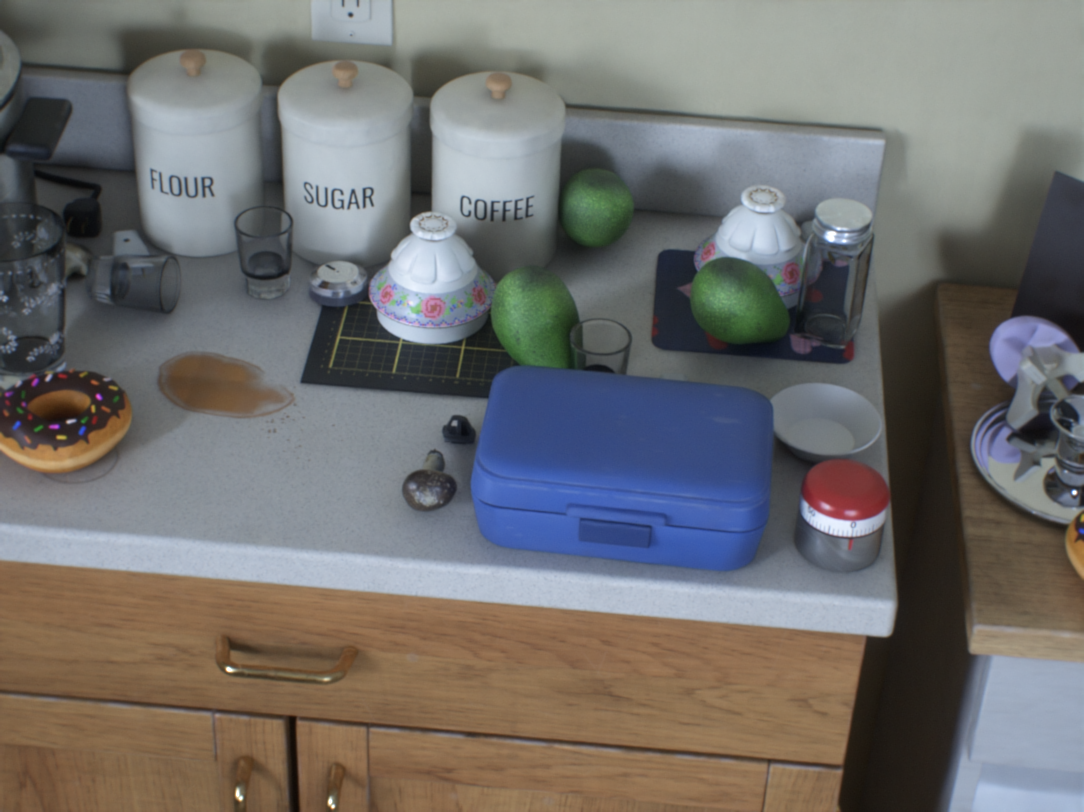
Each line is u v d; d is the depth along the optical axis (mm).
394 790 1698
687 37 1808
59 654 1629
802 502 1509
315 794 1699
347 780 1686
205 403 1647
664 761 1642
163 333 1718
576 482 1479
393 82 1763
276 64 1859
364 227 1776
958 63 1801
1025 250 1906
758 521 1483
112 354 1694
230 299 1759
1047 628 1569
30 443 1552
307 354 1703
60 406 1608
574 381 1563
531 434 1513
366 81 1756
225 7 1830
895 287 1942
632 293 1786
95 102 1868
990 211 1885
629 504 1480
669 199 1876
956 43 1790
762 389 1687
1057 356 1741
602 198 1769
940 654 1853
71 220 1807
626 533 1490
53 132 1672
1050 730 1647
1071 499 1680
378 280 1728
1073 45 1781
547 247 1801
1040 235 1780
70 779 1725
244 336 1719
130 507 1549
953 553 1826
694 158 1848
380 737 1653
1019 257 1911
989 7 1767
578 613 1556
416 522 1547
